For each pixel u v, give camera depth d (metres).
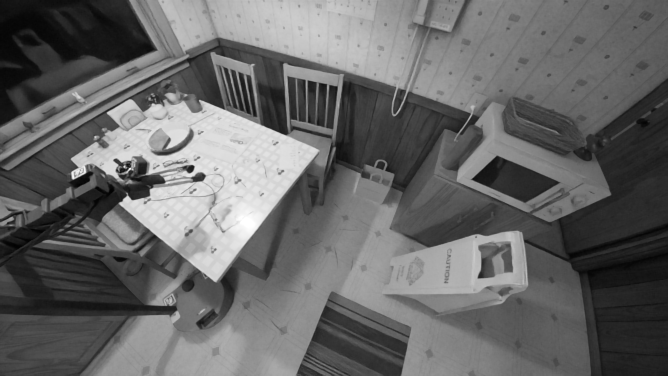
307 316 1.216
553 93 0.776
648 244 1.019
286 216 1.609
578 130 0.660
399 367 1.078
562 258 1.515
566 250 1.546
